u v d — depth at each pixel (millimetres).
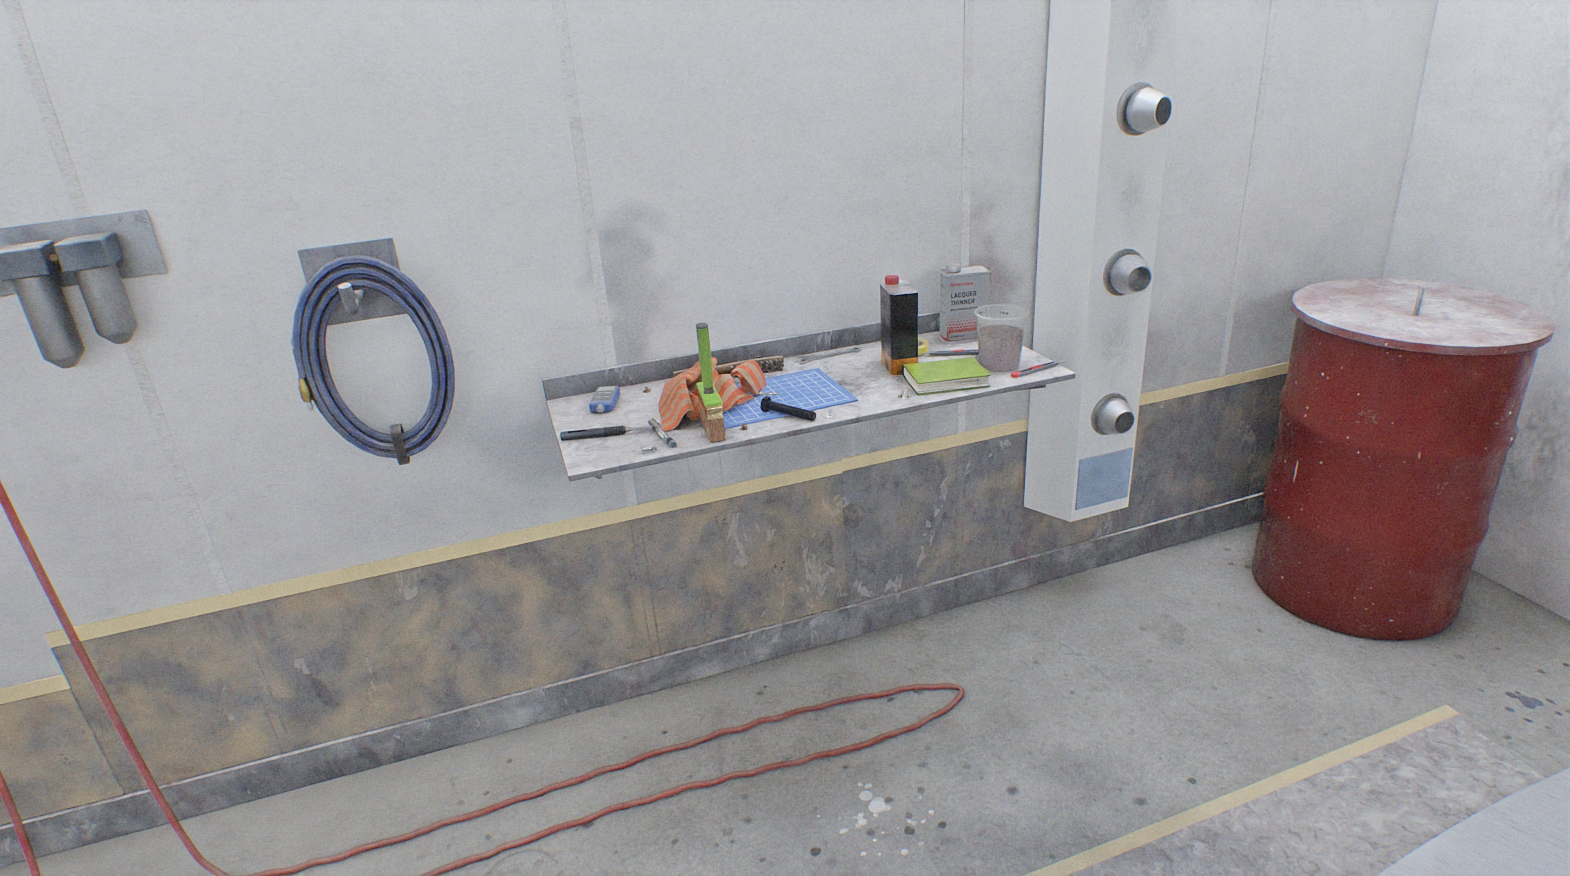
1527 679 2310
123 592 1882
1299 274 2734
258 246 1729
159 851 2030
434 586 2126
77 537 1809
